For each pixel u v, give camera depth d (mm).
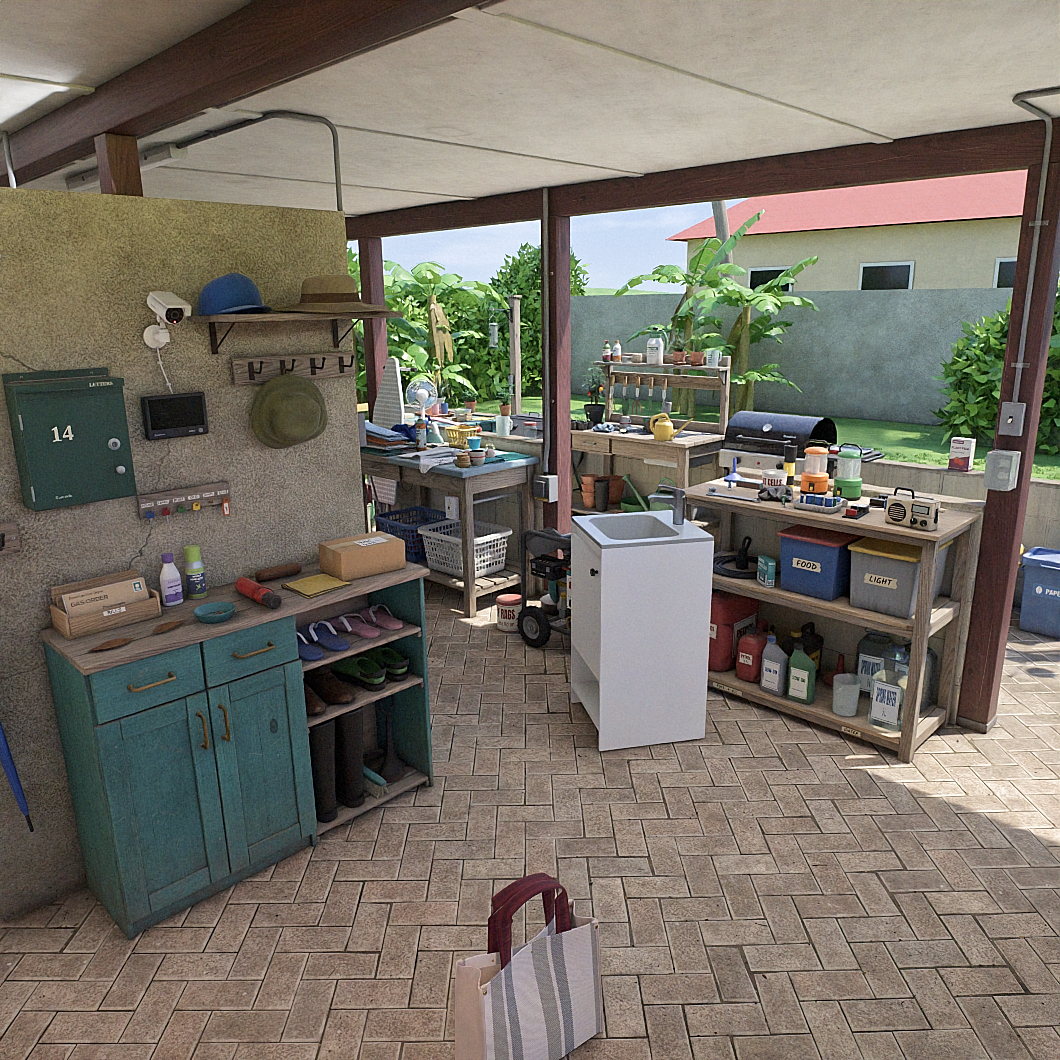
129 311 2399
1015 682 3910
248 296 2432
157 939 2376
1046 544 4703
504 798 3051
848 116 2859
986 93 2544
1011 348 3107
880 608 3241
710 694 3840
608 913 2463
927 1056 1969
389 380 5785
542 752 3362
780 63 2216
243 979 2237
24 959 2302
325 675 2872
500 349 15636
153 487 2539
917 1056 1970
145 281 2416
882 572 3196
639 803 3016
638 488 6693
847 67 2257
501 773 3217
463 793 3085
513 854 2738
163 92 2058
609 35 1972
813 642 3707
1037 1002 2114
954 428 10449
